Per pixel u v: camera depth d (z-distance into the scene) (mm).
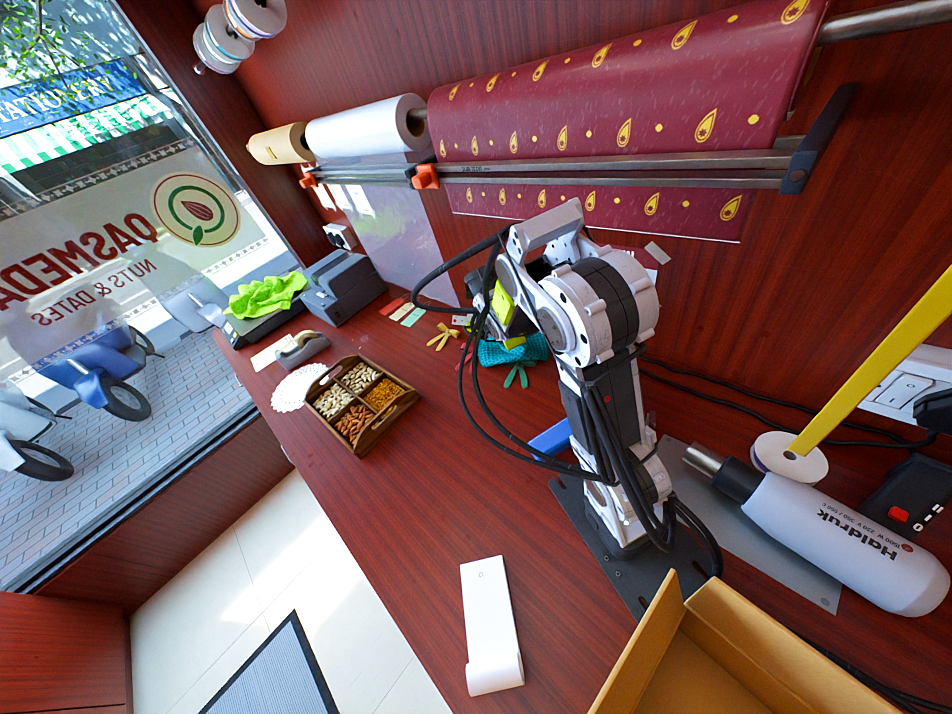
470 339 447
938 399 362
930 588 306
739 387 570
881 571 325
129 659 1350
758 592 388
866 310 391
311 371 947
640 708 348
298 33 742
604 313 231
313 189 1281
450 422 685
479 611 437
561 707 366
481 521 529
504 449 360
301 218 1391
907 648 331
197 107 1061
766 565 401
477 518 534
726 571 408
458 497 567
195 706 1184
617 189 365
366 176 645
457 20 488
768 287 445
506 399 687
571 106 343
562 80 339
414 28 543
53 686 1060
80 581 1310
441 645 432
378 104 570
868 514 367
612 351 246
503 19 446
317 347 995
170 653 1333
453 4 476
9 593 1159
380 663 1128
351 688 1102
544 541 485
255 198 1313
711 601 272
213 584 1489
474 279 566
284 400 886
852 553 338
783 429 496
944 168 290
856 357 429
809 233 379
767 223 399
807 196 360
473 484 576
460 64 530
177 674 1272
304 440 762
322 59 746
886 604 326
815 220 369
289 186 1320
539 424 625
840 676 206
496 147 436
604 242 569
